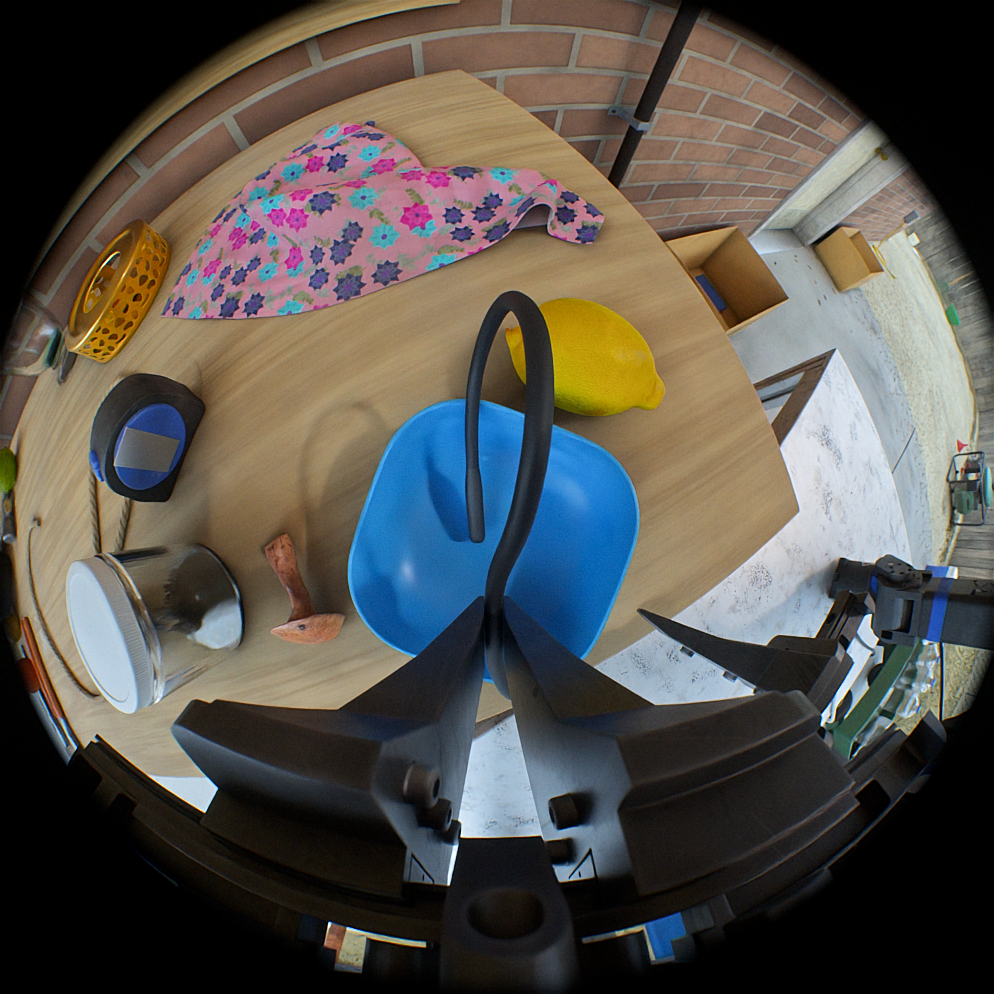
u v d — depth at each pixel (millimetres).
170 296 161
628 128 340
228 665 155
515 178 168
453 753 53
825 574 283
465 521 163
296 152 170
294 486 164
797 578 280
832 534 286
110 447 95
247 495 162
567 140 381
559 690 53
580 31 151
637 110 292
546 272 177
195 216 165
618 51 186
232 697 154
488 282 175
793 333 1139
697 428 178
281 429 165
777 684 83
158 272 161
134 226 116
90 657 62
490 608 90
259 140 180
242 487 162
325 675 160
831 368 298
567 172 183
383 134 159
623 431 175
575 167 184
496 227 170
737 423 180
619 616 170
